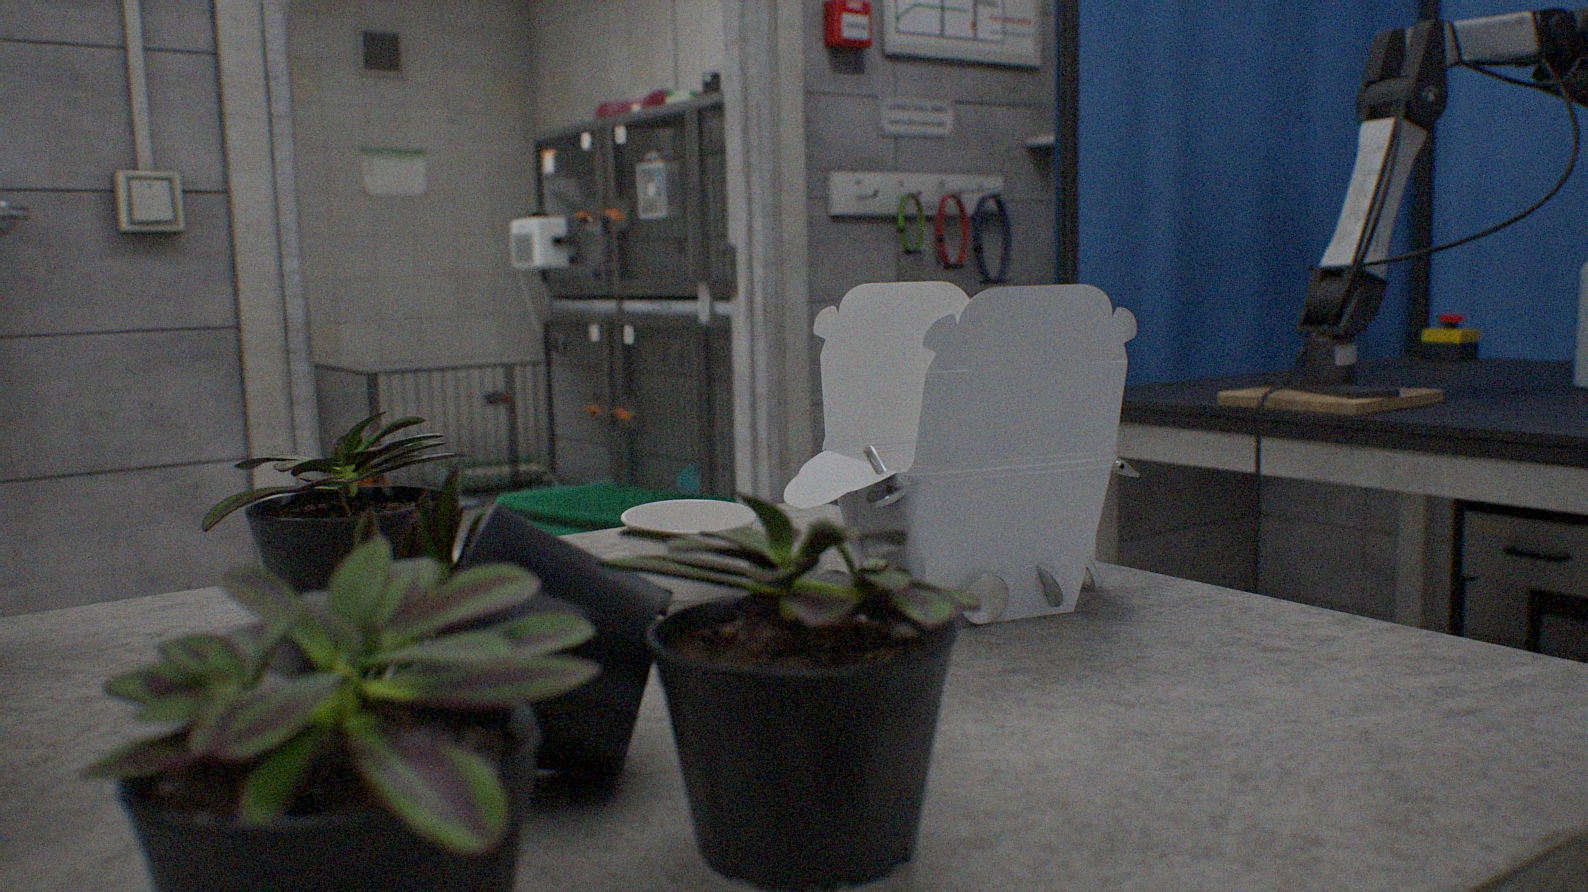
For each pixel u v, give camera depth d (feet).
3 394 6.178
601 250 15.863
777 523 1.514
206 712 1.031
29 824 1.708
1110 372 2.475
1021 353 2.390
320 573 2.366
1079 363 2.442
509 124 22.240
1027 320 2.370
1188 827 1.611
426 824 1.009
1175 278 6.868
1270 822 1.620
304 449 6.982
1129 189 6.619
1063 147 6.256
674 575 1.538
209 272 6.635
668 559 1.623
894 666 1.410
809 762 1.418
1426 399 5.552
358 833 1.046
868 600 1.505
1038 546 2.541
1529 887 1.522
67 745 1.997
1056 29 6.231
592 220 15.866
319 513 2.563
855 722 1.414
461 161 21.831
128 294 6.437
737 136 8.527
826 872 1.459
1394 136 5.474
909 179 9.053
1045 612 2.592
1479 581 10.118
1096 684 2.162
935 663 1.463
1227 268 7.124
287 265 6.847
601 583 1.747
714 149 14.089
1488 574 8.493
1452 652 2.286
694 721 1.459
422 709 1.363
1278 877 1.476
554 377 17.515
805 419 8.754
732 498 10.949
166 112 6.458
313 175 20.522
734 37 8.447
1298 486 11.298
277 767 1.117
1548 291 7.631
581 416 17.790
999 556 2.515
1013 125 9.613
